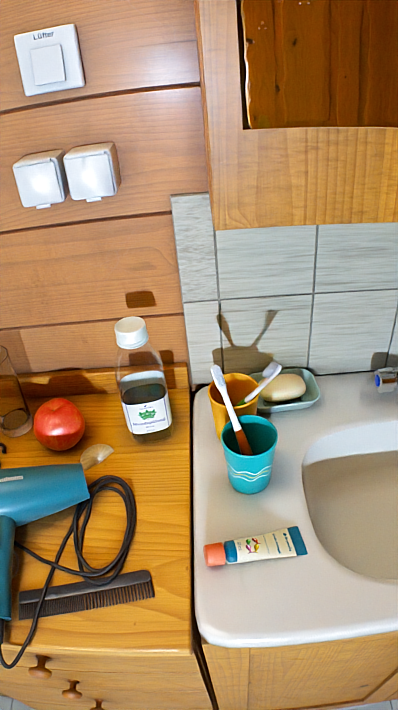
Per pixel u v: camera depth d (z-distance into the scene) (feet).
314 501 2.397
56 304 2.363
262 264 2.206
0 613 1.546
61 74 1.605
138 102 1.752
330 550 2.197
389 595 1.587
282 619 1.571
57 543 1.907
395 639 1.817
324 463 2.403
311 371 2.636
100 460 2.283
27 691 2.384
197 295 2.311
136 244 2.164
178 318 2.433
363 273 2.235
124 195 2.009
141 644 1.533
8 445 2.404
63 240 2.138
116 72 1.670
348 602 1.591
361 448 2.422
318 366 2.613
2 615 1.545
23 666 1.950
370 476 2.517
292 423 2.379
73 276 2.263
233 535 1.889
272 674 2.088
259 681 2.187
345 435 2.342
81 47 1.599
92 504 2.069
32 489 1.883
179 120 1.805
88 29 1.555
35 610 1.629
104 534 1.936
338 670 2.128
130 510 2.005
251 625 1.564
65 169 1.782
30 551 1.863
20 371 2.647
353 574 1.685
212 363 2.586
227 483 2.113
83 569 1.788
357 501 2.442
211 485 2.112
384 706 3.212
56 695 2.405
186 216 2.048
